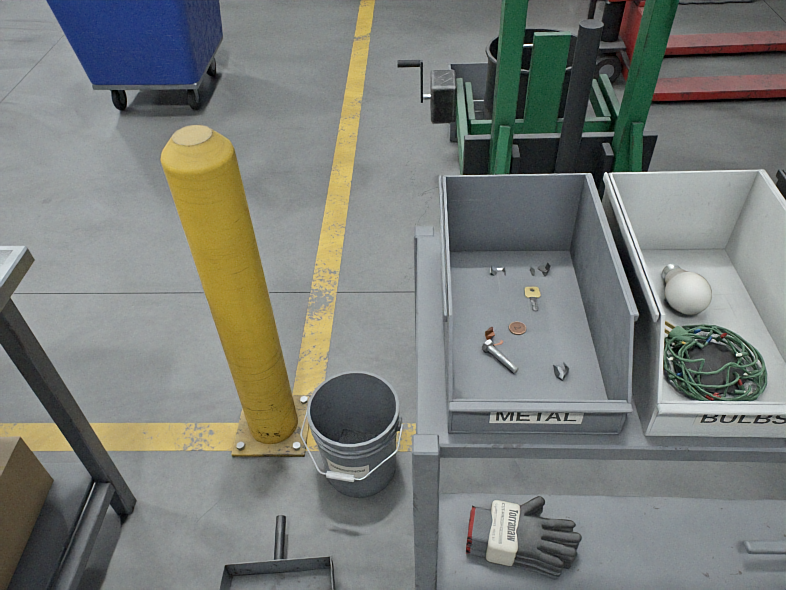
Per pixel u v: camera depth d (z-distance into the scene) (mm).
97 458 1641
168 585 1691
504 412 778
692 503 1673
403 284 2471
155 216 2837
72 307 2445
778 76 3370
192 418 2062
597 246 882
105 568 1730
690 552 1584
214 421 2050
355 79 3705
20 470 1556
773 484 1835
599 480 1858
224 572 1644
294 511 1822
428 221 2745
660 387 753
